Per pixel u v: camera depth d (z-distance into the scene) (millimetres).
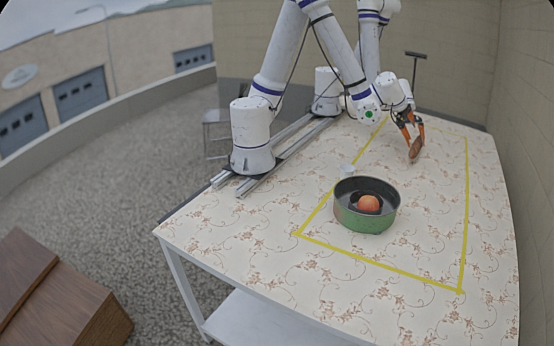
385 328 677
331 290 798
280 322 1405
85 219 2452
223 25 3836
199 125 4245
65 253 2054
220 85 4460
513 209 1391
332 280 828
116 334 1361
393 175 1293
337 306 751
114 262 2019
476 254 854
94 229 2335
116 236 2269
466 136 1703
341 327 694
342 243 953
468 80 2596
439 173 1304
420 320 681
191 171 3131
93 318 1188
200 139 3818
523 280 970
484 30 2178
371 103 1029
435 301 726
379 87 1122
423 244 923
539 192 1034
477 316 652
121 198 2739
